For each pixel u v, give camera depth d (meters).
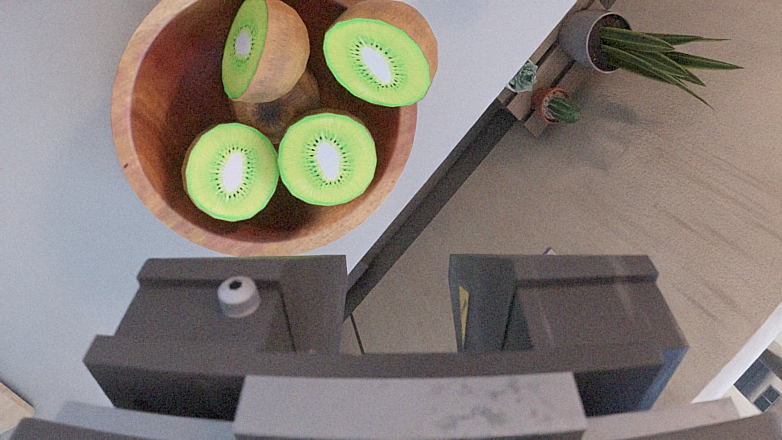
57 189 0.285
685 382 0.659
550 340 0.063
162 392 0.058
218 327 0.065
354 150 0.256
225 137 0.246
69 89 0.259
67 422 0.052
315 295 0.102
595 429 0.053
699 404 0.054
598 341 0.062
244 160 0.255
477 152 1.448
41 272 0.308
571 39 1.021
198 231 0.265
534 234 1.098
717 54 0.888
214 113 0.281
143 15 0.253
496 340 0.084
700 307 0.700
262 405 0.051
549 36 1.085
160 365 0.055
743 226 0.697
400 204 0.366
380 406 0.051
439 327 1.193
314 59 0.279
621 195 0.949
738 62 0.834
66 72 0.253
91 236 0.309
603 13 0.951
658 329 0.063
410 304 1.333
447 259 1.306
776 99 0.729
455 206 1.400
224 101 0.281
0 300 0.307
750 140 0.748
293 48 0.211
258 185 0.264
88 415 0.054
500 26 0.318
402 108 0.263
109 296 0.335
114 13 0.247
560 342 0.062
